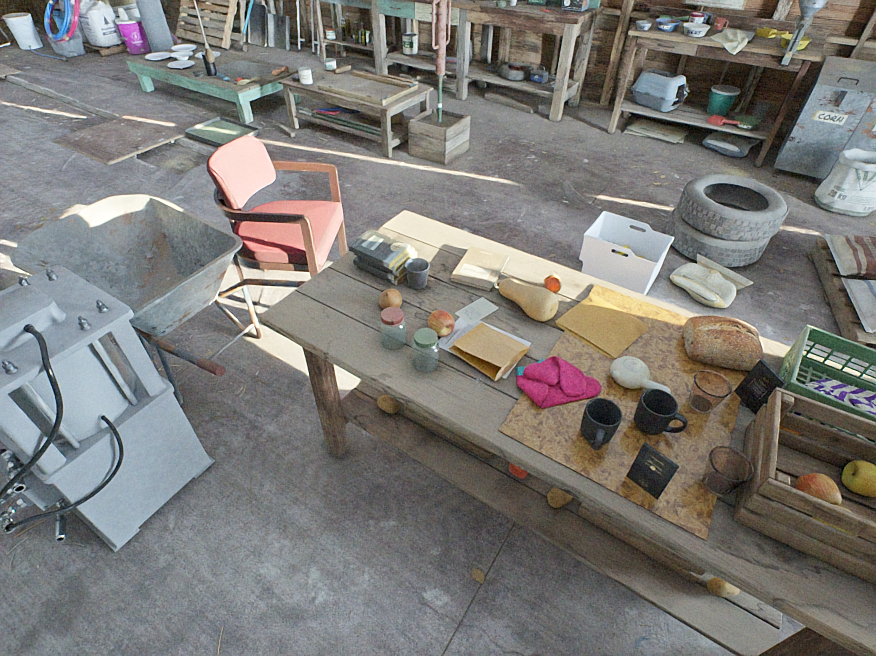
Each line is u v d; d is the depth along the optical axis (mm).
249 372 2408
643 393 1209
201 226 2295
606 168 4084
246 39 7007
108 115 4986
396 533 1826
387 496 1934
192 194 3726
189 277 1995
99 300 1449
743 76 4371
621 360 1346
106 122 4746
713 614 1434
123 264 2348
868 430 1072
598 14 4726
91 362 1484
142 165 4087
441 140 3994
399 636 1581
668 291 2889
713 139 4373
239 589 1682
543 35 5111
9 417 1310
